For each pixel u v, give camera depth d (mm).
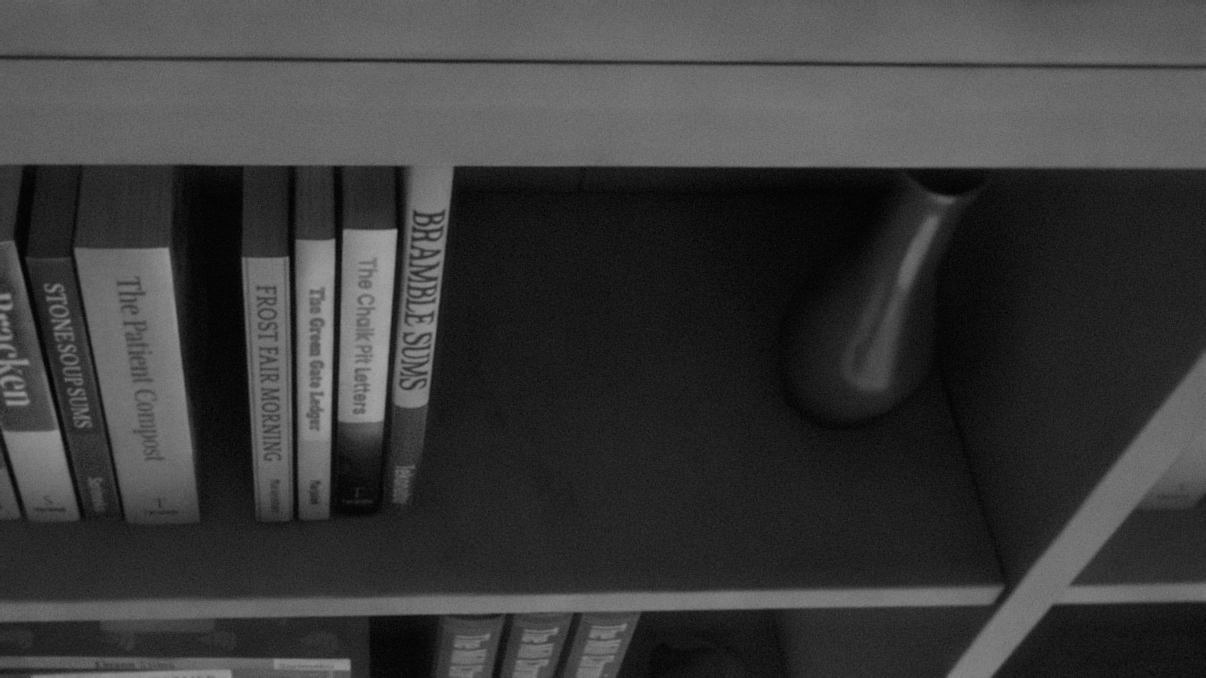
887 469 676
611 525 652
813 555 649
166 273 510
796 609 924
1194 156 418
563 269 733
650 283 731
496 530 647
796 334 653
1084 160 418
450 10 346
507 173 751
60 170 526
